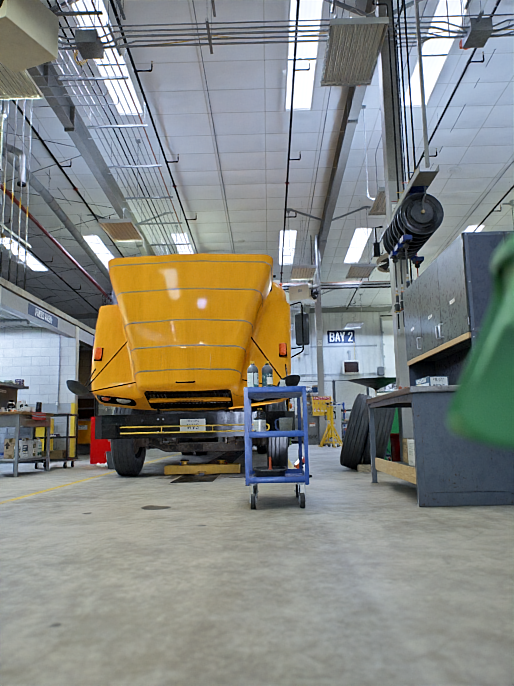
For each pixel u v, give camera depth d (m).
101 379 6.541
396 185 7.953
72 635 1.632
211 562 2.495
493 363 0.594
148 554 2.687
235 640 1.565
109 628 1.683
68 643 1.570
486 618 1.697
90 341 13.399
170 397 6.430
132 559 2.589
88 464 10.527
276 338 6.708
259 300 6.585
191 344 6.265
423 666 1.368
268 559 2.528
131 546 2.884
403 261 7.792
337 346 26.850
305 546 2.788
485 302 4.226
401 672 1.338
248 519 3.666
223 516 3.817
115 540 3.054
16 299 9.475
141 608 1.867
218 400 6.472
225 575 2.267
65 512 4.183
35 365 12.262
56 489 5.929
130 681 1.322
